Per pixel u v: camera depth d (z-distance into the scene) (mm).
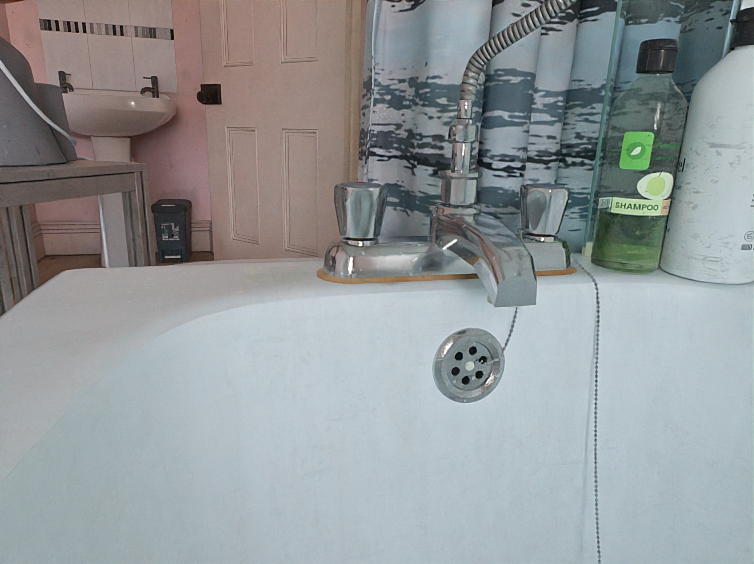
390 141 641
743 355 473
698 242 479
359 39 1665
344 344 430
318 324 420
